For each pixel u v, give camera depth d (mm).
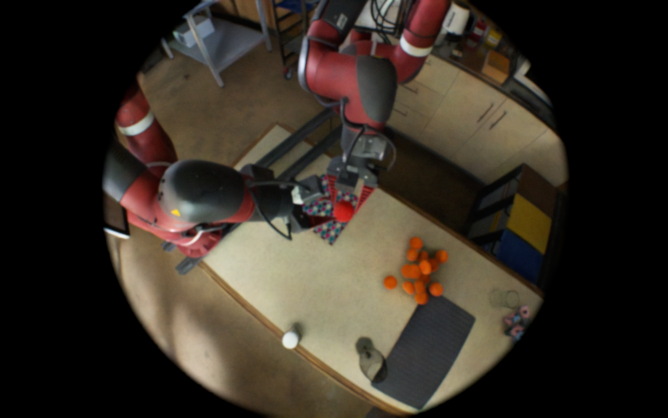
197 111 2028
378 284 789
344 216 551
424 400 623
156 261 1467
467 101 1261
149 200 312
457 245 852
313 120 1022
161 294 1379
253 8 2301
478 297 773
